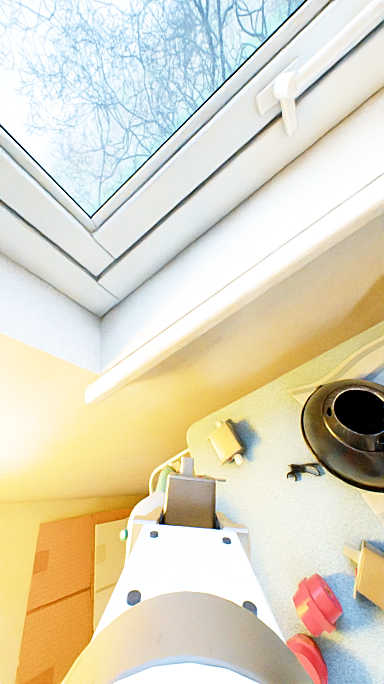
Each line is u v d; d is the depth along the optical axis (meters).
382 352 0.341
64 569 0.692
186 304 0.321
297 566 0.284
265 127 0.316
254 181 0.349
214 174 0.337
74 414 0.422
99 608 0.692
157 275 0.411
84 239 0.350
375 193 0.232
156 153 0.312
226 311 0.282
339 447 0.256
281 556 0.296
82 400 0.396
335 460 0.270
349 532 0.273
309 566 0.278
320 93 0.293
